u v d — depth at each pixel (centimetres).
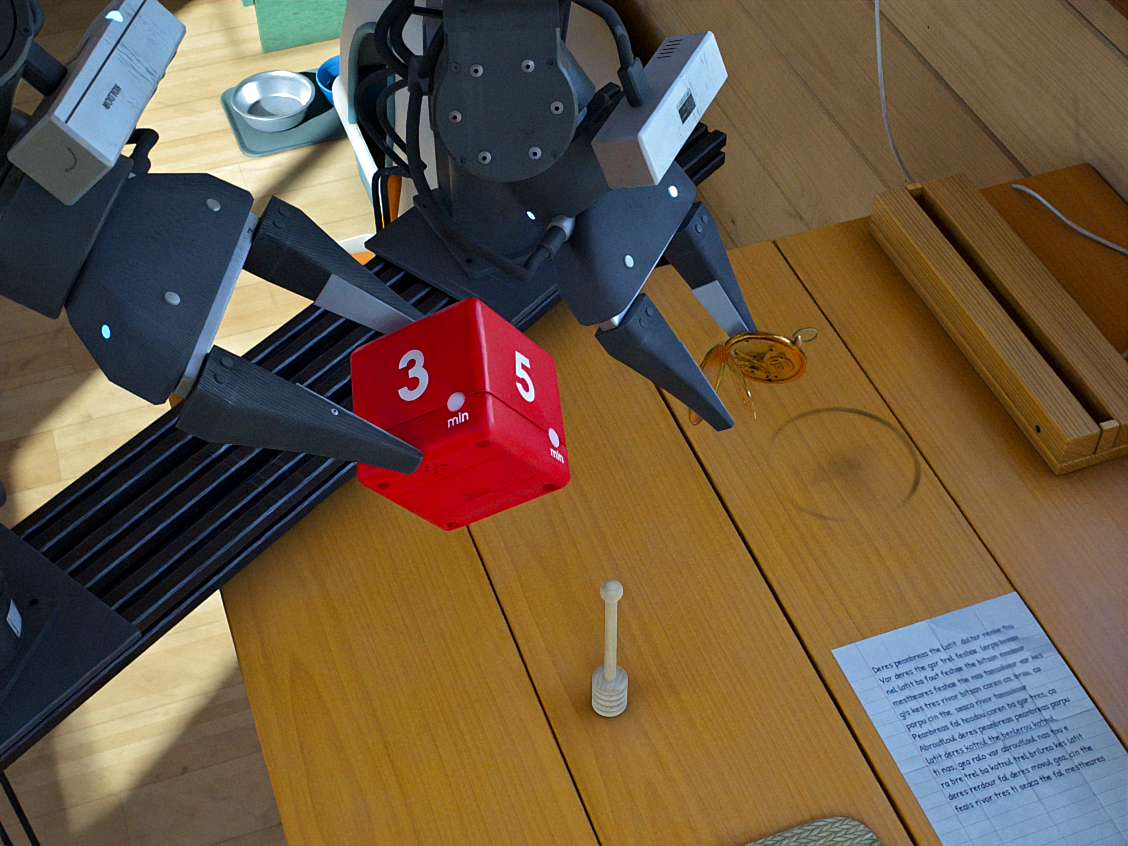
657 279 117.7
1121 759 89.4
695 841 86.2
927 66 148.5
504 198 109.8
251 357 107.9
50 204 52.9
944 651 94.6
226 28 276.6
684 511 102.3
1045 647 94.7
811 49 170.8
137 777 174.3
